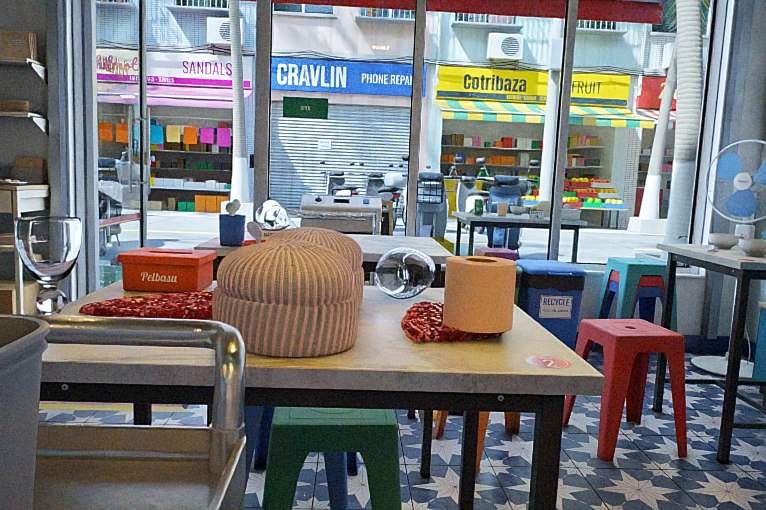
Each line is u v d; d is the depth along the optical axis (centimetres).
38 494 39.6
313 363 79.3
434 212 701.4
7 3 341.8
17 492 29.7
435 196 699.9
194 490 40.9
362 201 333.1
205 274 124.6
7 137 350.7
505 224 416.2
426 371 78.2
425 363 81.4
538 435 84.3
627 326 242.4
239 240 197.8
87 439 44.8
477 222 415.2
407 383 78.2
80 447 44.9
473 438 136.0
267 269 81.2
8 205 314.7
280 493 133.7
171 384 76.8
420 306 108.1
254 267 82.0
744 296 220.4
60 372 76.0
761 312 306.8
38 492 39.8
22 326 32.3
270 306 80.4
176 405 260.2
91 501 39.0
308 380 77.6
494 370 79.6
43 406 254.2
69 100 350.8
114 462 44.3
